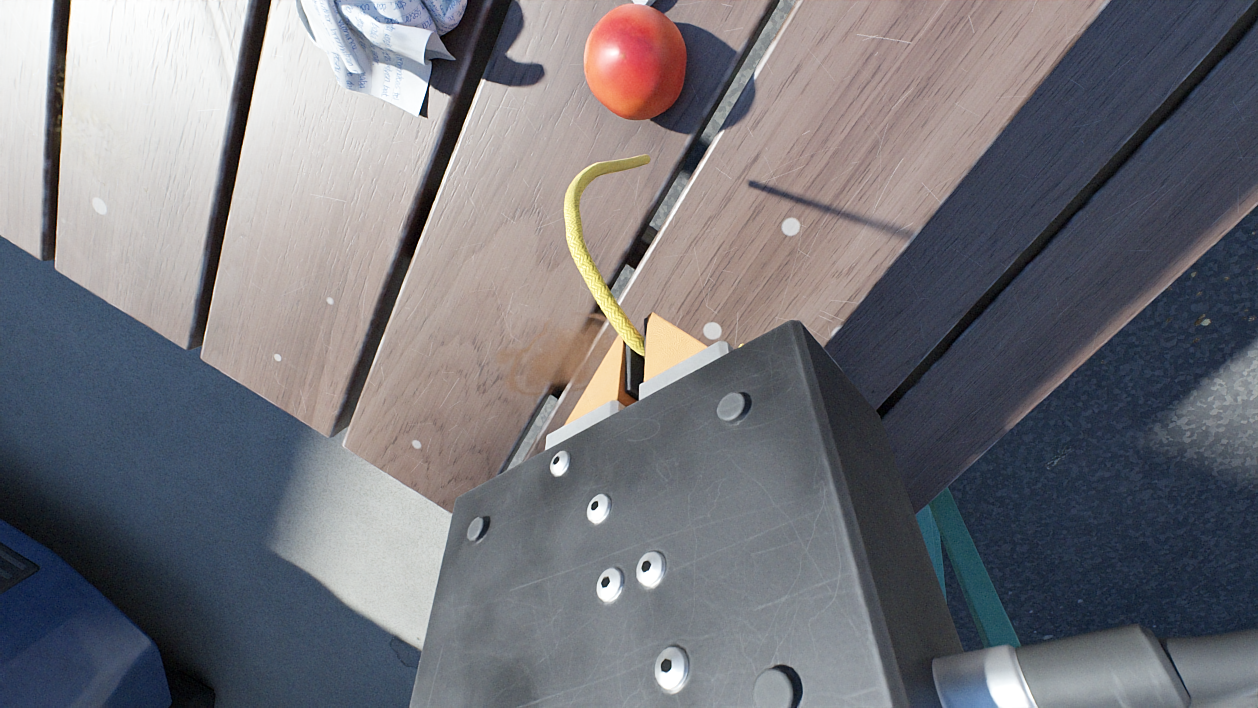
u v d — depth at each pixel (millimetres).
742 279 376
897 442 707
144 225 458
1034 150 556
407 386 468
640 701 88
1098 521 1142
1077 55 520
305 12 337
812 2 308
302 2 320
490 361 441
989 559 1227
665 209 1076
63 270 495
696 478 104
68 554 1951
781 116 333
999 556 1219
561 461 132
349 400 497
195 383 1505
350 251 429
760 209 356
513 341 430
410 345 451
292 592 1775
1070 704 69
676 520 102
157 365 1508
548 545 122
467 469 489
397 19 316
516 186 383
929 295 631
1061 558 1191
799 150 338
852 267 359
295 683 1976
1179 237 560
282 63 382
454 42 354
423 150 386
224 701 2124
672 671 85
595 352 420
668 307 394
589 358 422
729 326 391
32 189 467
